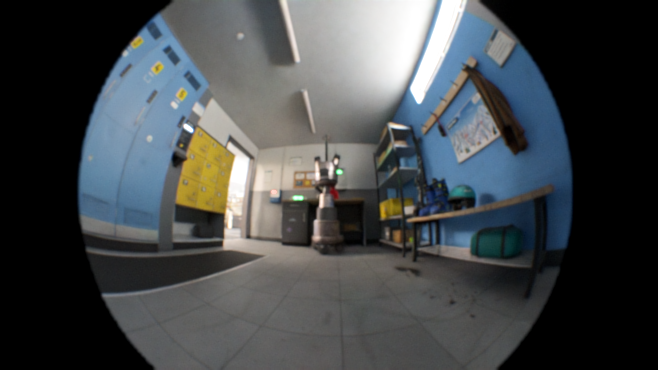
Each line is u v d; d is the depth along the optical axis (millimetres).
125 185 307
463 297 333
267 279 854
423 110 1424
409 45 919
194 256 929
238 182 6718
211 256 1105
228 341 202
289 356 212
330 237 1939
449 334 173
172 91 590
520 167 287
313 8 587
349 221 3049
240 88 1658
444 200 1006
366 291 701
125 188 308
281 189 3372
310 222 2971
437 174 1360
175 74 514
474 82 420
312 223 3138
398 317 387
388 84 1685
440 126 1100
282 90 1874
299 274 1036
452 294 405
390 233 2050
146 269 291
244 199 3210
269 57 1230
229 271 853
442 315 291
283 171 3479
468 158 838
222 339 198
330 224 2028
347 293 696
